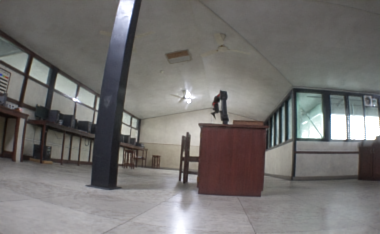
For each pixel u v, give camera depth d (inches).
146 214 50.98
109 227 36.70
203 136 102.39
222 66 252.04
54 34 160.35
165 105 399.79
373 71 187.64
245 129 100.54
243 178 96.75
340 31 153.56
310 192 106.31
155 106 397.26
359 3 122.06
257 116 411.61
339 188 117.97
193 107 436.73
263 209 64.09
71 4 133.89
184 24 182.95
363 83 209.82
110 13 153.52
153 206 61.86
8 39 142.49
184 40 207.67
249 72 243.99
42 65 209.58
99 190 79.10
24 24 137.25
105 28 169.83
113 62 95.29
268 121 402.47
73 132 212.01
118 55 95.61
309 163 221.84
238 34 178.94
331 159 218.80
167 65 253.40
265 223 46.65
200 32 195.24
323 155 221.01
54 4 128.73
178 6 159.24
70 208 44.99
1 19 122.41
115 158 91.98
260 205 71.49
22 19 131.41
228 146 100.17
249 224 46.13
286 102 273.55
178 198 81.30
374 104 255.78
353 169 212.47
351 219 42.38
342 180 194.26
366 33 146.84
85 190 73.88
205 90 352.28
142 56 225.24
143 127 466.82
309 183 173.30
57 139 219.70
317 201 74.95
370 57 170.88
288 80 229.57
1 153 142.71
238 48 201.79
